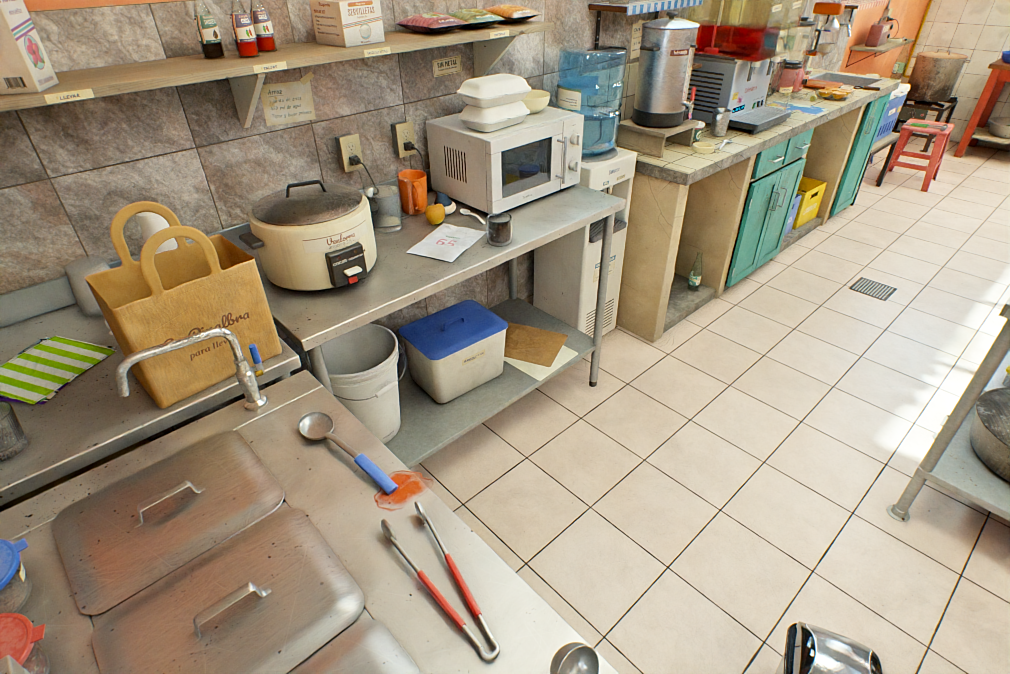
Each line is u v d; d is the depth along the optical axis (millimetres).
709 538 1932
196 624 787
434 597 842
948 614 1703
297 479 1047
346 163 1885
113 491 1018
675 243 2574
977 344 2812
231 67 1336
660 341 2878
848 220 4052
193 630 808
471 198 2001
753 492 2088
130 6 1373
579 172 2173
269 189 1791
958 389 2538
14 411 1185
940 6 5222
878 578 1802
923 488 2090
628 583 1802
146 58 1437
